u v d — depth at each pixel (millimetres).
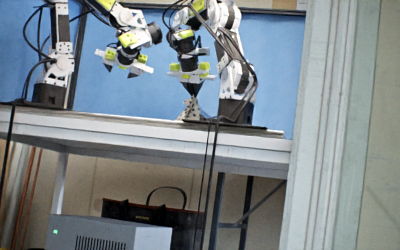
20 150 3766
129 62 2330
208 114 2479
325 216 1002
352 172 1027
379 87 1019
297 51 2660
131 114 2819
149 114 2801
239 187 3414
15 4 2453
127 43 2209
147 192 3556
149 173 3568
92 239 2126
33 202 3749
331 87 1034
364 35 1051
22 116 2014
